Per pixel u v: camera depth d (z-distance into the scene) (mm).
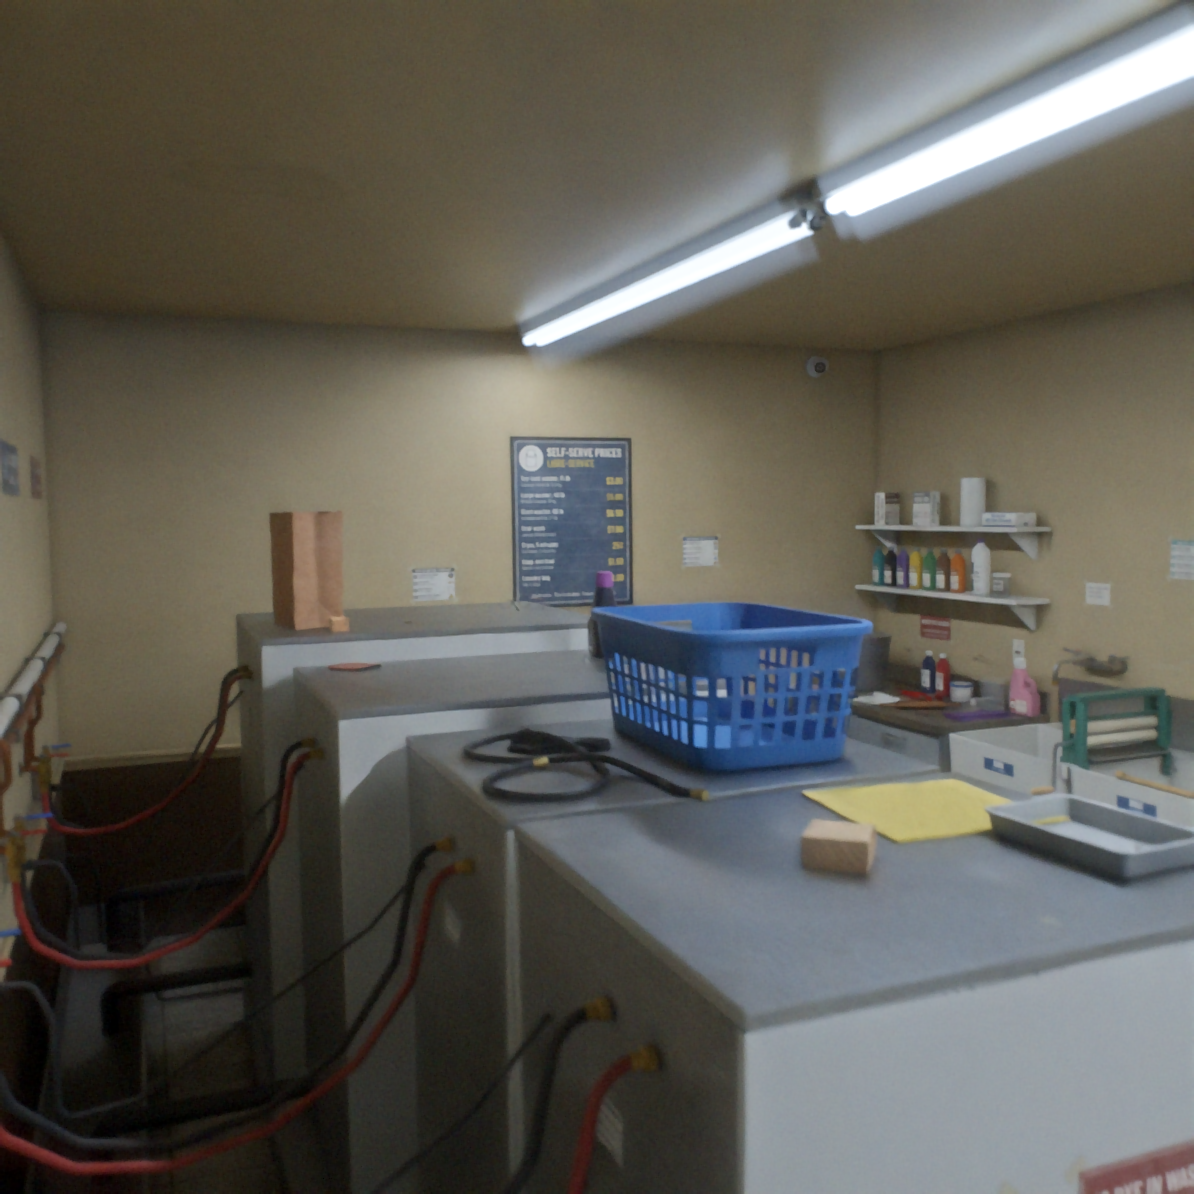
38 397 4466
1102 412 4755
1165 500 4481
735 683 2085
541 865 1681
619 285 4133
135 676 4871
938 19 1966
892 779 2056
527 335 5176
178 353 4851
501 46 2059
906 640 6031
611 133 2543
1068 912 1377
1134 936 1304
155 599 4881
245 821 3994
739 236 3331
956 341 5576
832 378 6071
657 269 3832
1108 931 1315
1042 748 4959
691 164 2779
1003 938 1297
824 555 6124
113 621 4824
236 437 4961
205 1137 2040
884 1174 1190
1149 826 1638
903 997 1184
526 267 3939
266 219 3254
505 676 2972
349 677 2987
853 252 3766
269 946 3347
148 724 4903
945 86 2281
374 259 3787
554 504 5524
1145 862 1500
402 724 2547
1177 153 2737
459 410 5324
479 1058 2048
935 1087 1208
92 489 4761
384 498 5220
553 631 3537
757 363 5897
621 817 1824
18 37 1996
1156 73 1990
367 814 2530
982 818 1776
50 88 2236
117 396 4773
